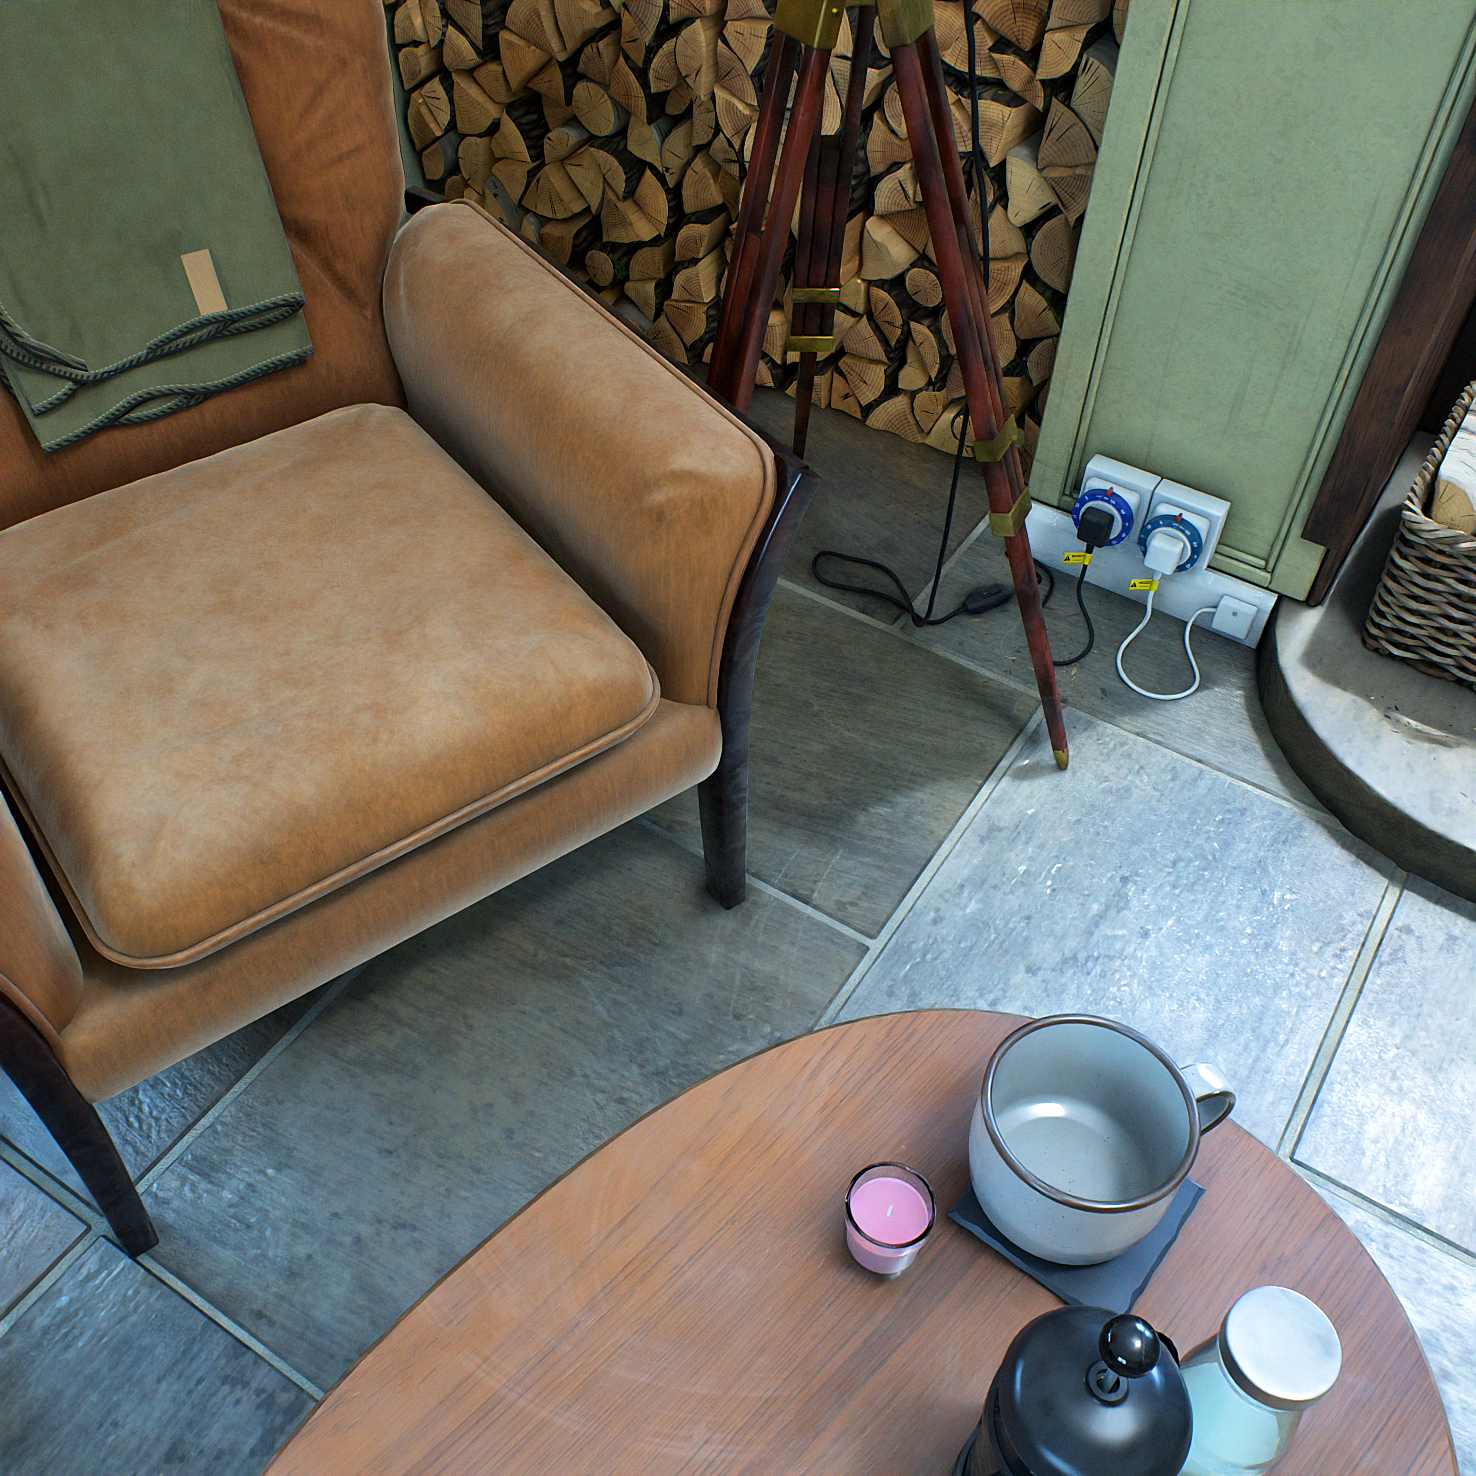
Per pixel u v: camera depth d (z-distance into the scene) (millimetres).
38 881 976
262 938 1075
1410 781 1519
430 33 1956
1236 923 1477
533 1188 1270
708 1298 719
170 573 1160
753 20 1724
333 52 1235
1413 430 1903
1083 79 1539
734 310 1286
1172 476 1699
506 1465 665
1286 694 1616
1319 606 1702
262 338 1285
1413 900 1502
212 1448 1122
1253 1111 1335
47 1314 1189
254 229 1203
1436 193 1327
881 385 1982
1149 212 1514
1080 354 1651
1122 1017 1400
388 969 1420
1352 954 1455
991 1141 685
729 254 1976
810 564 1841
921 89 1154
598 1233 740
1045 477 1786
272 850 1008
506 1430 675
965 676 1711
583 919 1465
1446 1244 1256
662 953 1439
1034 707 1678
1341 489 1562
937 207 1211
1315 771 1582
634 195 2028
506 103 2027
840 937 1456
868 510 1917
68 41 1085
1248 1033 1390
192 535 1193
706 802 1366
